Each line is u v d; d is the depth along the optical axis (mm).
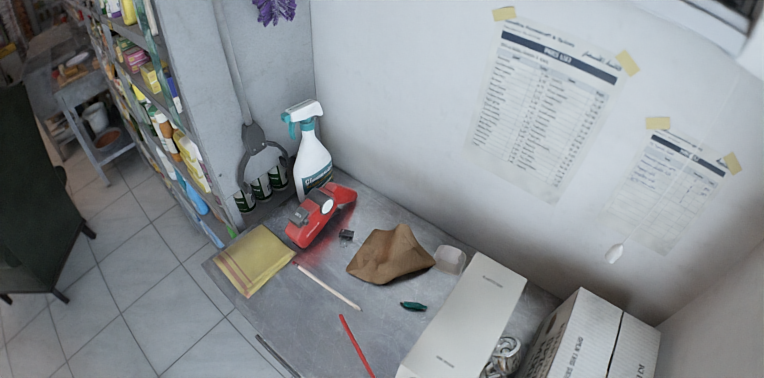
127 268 1448
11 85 819
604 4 305
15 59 2710
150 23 465
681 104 299
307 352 520
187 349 1194
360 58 616
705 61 252
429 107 579
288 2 501
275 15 494
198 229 1552
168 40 410
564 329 410
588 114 397
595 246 499
